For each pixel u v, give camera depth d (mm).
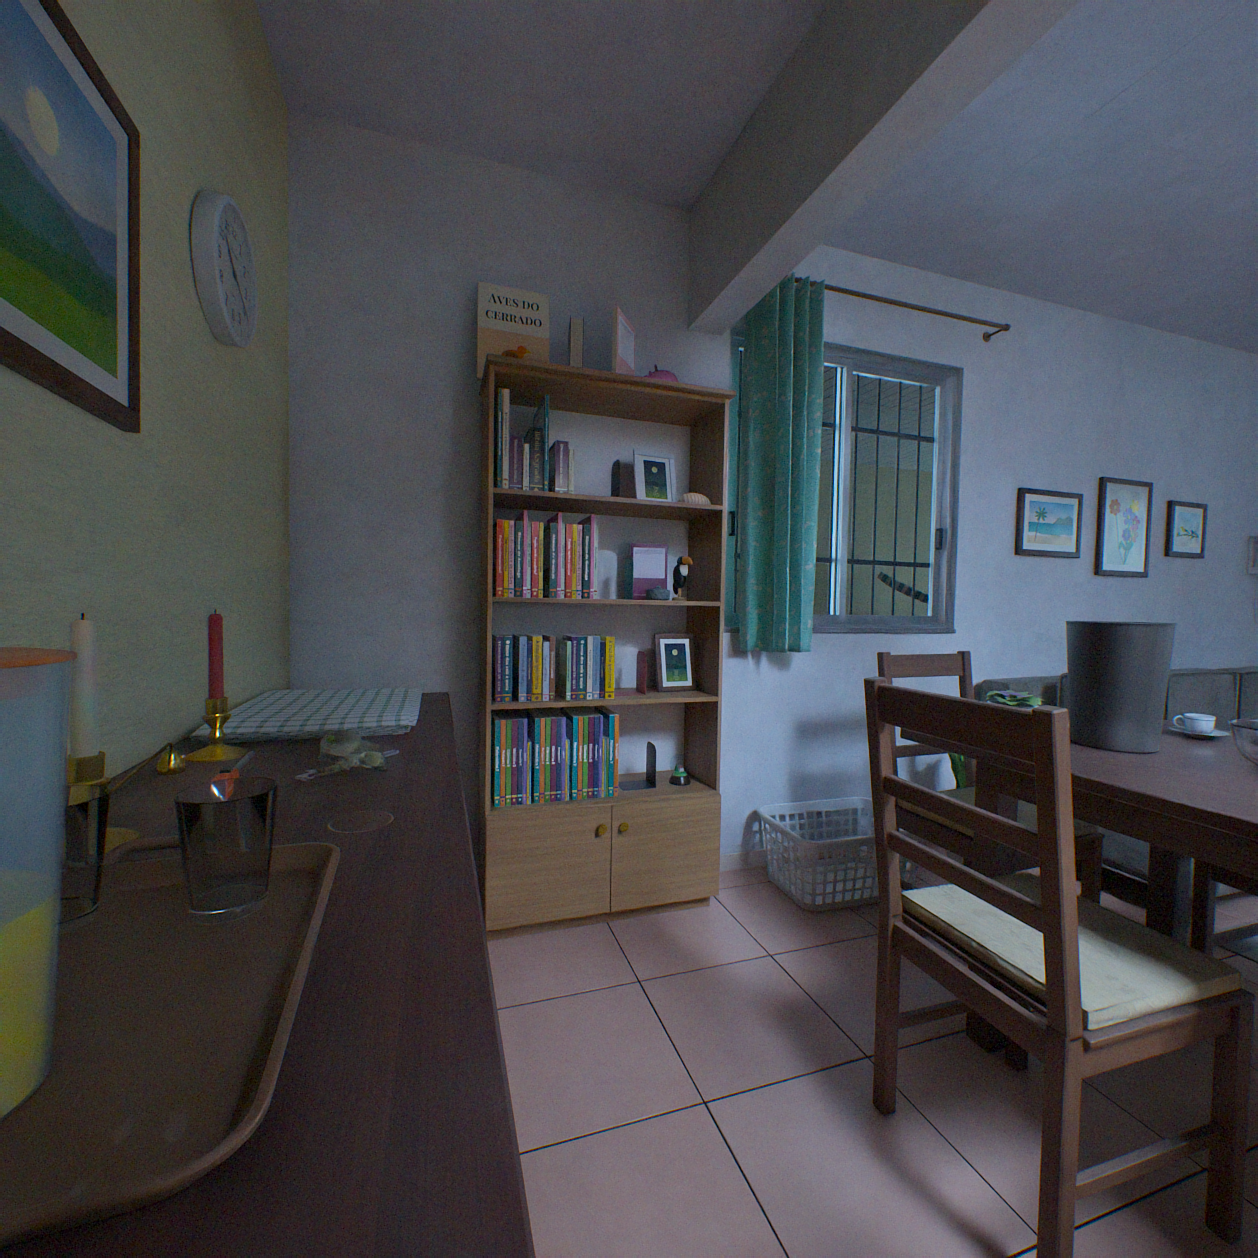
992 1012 1011
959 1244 999
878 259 2527
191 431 1114
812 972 1742
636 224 2180
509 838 1811
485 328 1911
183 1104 293
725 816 2398
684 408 2064
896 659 2014
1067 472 2936
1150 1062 1414
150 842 539
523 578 1845
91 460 791
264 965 405
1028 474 2853
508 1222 243
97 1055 323
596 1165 1129
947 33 1112
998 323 2614
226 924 456
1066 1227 894
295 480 1860
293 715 1200
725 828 2400
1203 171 1998
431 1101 302
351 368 1897
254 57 1485
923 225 2303
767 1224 1026
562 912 1875
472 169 1990
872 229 2332
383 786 817
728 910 2092
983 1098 1300
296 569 1870
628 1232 1009
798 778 2502
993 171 2015
